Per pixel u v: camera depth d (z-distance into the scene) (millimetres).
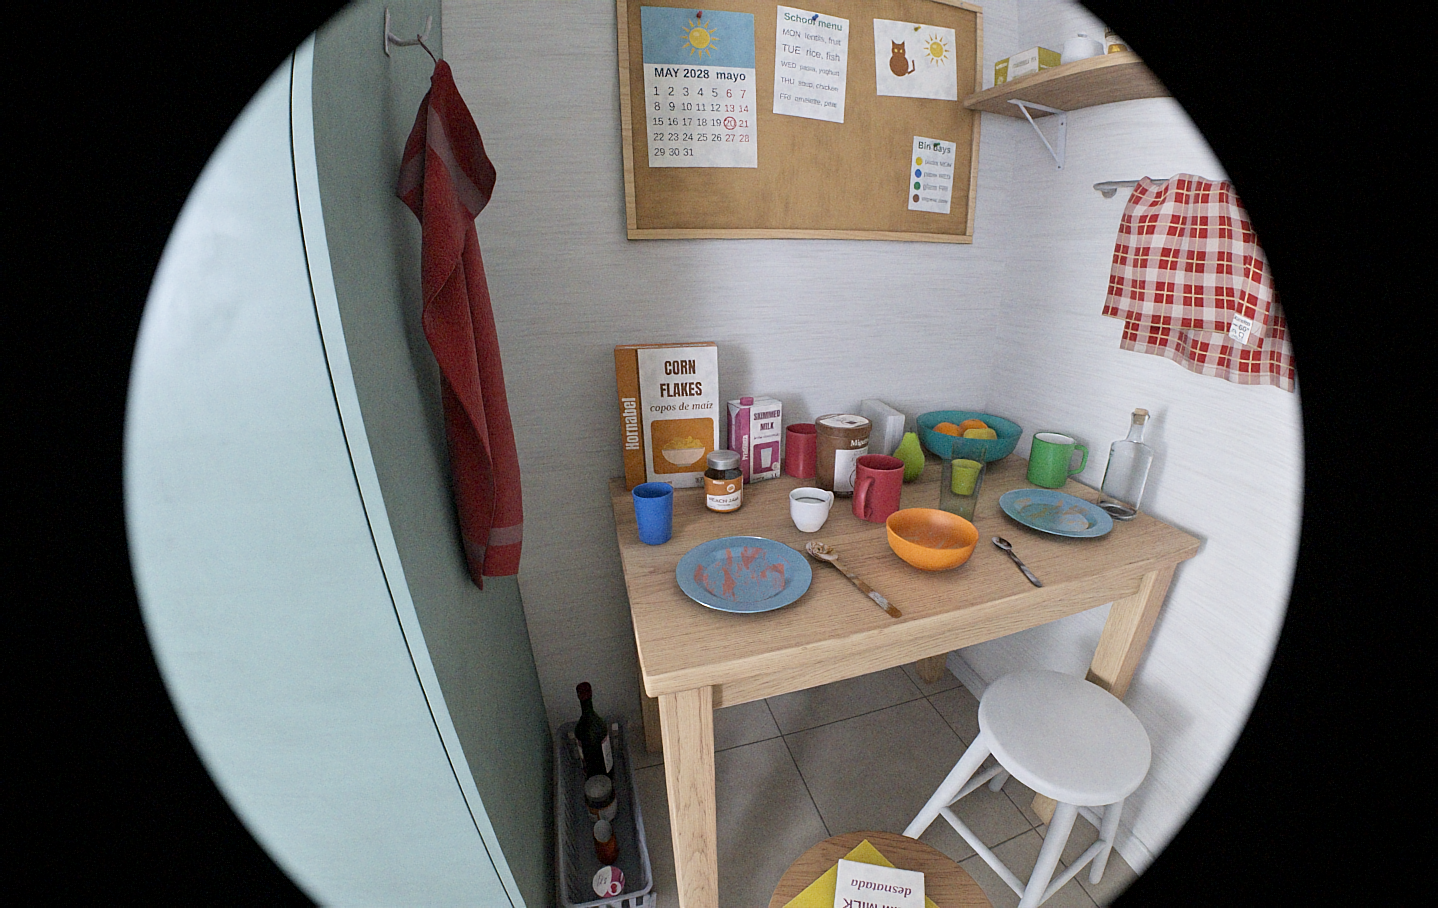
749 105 910
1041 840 1003
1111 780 684
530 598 1161
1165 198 719
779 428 1025
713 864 735
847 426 921
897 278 1120
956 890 569
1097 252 933
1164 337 823
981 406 1303
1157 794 864
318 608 463
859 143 985
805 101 931
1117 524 833
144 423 362
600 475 1102
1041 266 1073
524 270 926
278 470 412
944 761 1232
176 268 333
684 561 737
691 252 992
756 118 922
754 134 931
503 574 713
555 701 1280
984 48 982
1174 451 836
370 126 455
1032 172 1048
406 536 494
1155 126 748
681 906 812
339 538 447
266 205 343
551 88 830
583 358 1009
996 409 1268
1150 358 861
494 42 779
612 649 1268
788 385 1143
